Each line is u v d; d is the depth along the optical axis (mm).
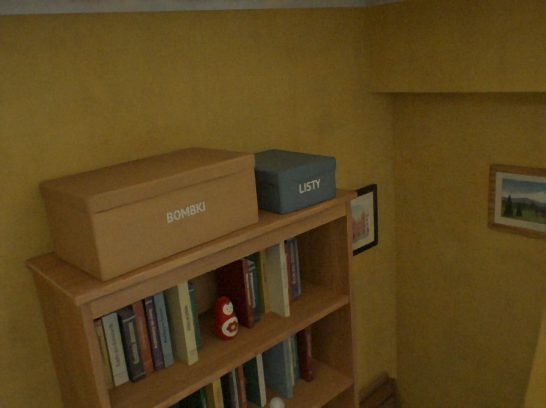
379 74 1828
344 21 1725
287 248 1449
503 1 1455
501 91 1522
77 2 1123
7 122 1083
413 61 1714
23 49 1081
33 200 1143
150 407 1107
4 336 1147
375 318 2129
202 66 1381
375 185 1951
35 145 1127
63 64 1140
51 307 1112
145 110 1290
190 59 1353
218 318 1325
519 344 1830
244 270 1336
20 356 1177
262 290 1439
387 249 2109
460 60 1592
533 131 1614
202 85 1391
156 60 1289
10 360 1164
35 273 1095
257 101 1528
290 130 1637
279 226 1247
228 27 1418
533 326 1774
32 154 1126
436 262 2008
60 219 1068
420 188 1979
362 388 2146
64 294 969
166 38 1298
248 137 1526
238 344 1316
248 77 1491
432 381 2173
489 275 1851
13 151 1099
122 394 1160
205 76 1393
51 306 1110
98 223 956
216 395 1336
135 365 1191
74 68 1158
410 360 2236
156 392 1156
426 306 2098
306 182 1312
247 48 1472
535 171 1620
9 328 1151
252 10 1463
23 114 1101
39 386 1218
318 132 1725
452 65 1616
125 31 1223
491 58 1520
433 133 1878
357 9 1759
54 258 1136
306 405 1491
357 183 1909
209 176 1115
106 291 968
